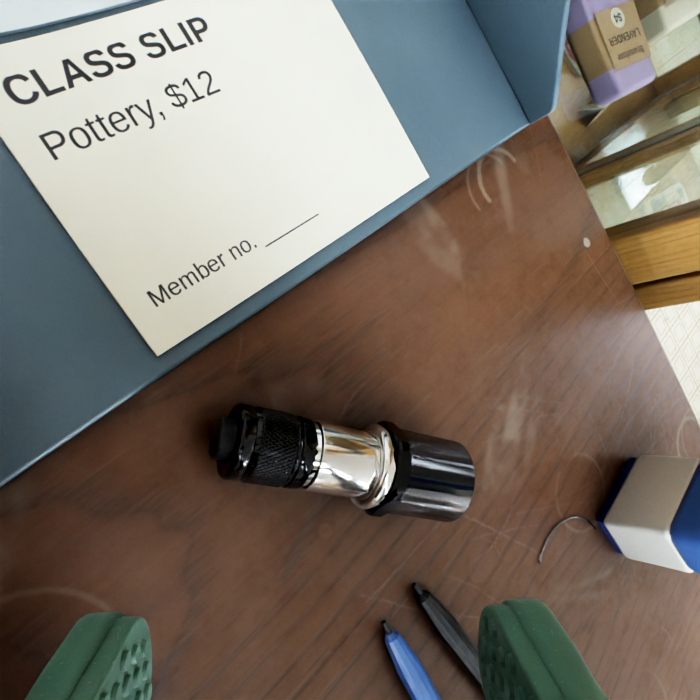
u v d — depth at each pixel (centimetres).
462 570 23.9
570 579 27.4
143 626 9.2
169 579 17.7
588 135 98.6
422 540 23.0
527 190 29.2
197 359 19.0
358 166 22.8
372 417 22.5
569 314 29.8
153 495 17.8
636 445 31.5
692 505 25.6
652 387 33.0
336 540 21.0
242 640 18.7
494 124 27.7
